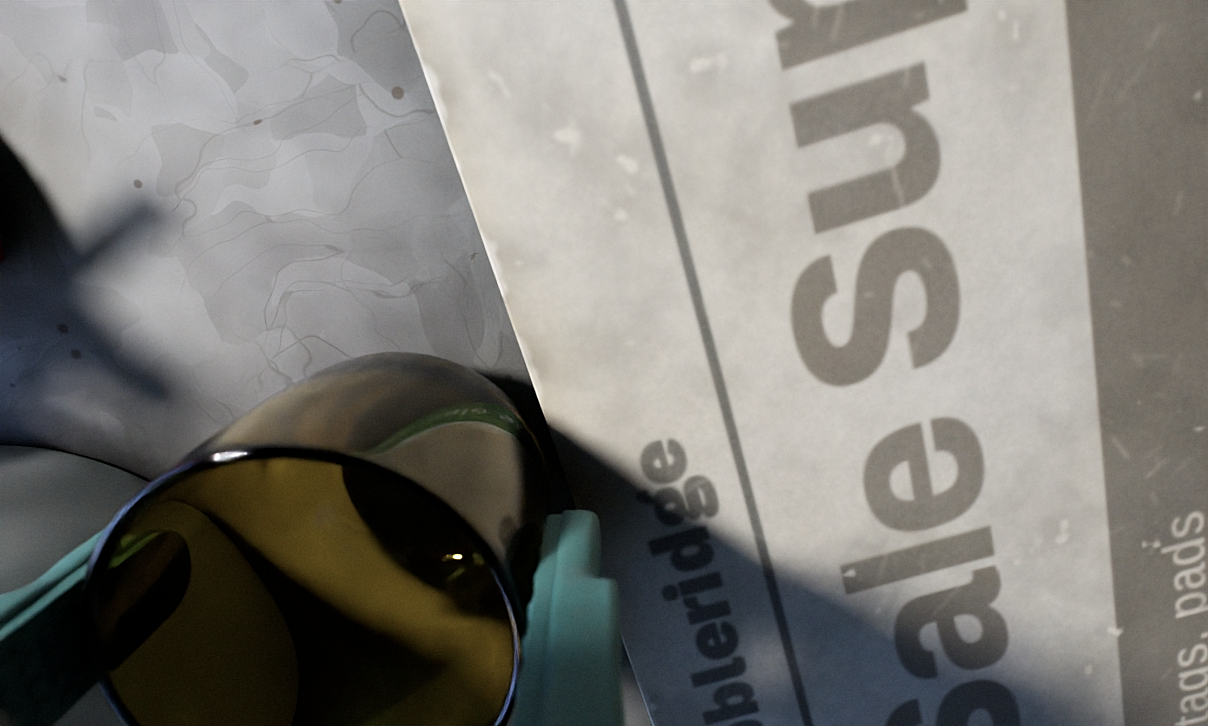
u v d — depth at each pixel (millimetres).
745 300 149
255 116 164
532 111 137
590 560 115
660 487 163
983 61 136
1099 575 173
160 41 158
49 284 175
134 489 185
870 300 150
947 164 142
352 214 171
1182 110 139
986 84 137
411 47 160
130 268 174
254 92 162
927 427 159
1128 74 137
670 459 161
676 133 139
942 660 180
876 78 136
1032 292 150
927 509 166
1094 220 146
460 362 183
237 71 161
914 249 147
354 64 161
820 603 173
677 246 146
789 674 180
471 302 178
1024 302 151
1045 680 182
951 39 135
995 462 163
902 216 145
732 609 173
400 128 165
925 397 157
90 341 179
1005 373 156
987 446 161
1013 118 139
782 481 163
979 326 152
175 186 168
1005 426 160
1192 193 145
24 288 175
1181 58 137
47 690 105
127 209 170
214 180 168
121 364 181
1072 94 138
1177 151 142
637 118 138
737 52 134
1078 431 161
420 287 177
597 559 118
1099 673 182
